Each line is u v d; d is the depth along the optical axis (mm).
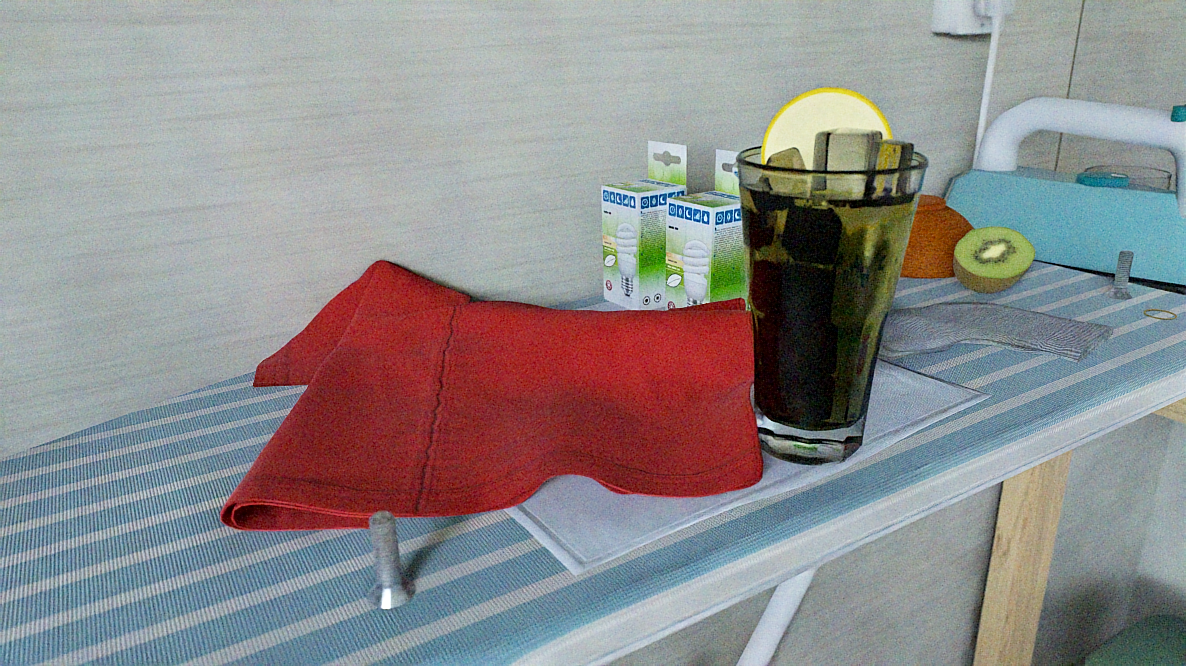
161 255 530
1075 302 621
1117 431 1298
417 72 579
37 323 506
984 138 811
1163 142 677
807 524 365
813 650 1041
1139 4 996
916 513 405
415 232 612
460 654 294
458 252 635
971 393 477
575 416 436
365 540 360
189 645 301
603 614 315
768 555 353
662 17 666
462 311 555
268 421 472
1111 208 708
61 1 466
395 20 561
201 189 530
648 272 618
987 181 791
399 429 447
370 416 463
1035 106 763
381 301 580
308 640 302
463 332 540
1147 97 1064
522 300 676
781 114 391
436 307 589
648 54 670
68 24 471
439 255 628
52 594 331
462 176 619
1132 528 1436
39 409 520
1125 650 1088
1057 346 522
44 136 480
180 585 334
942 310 588
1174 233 676
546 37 621
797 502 378
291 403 494
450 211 622
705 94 710
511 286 667
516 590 325
